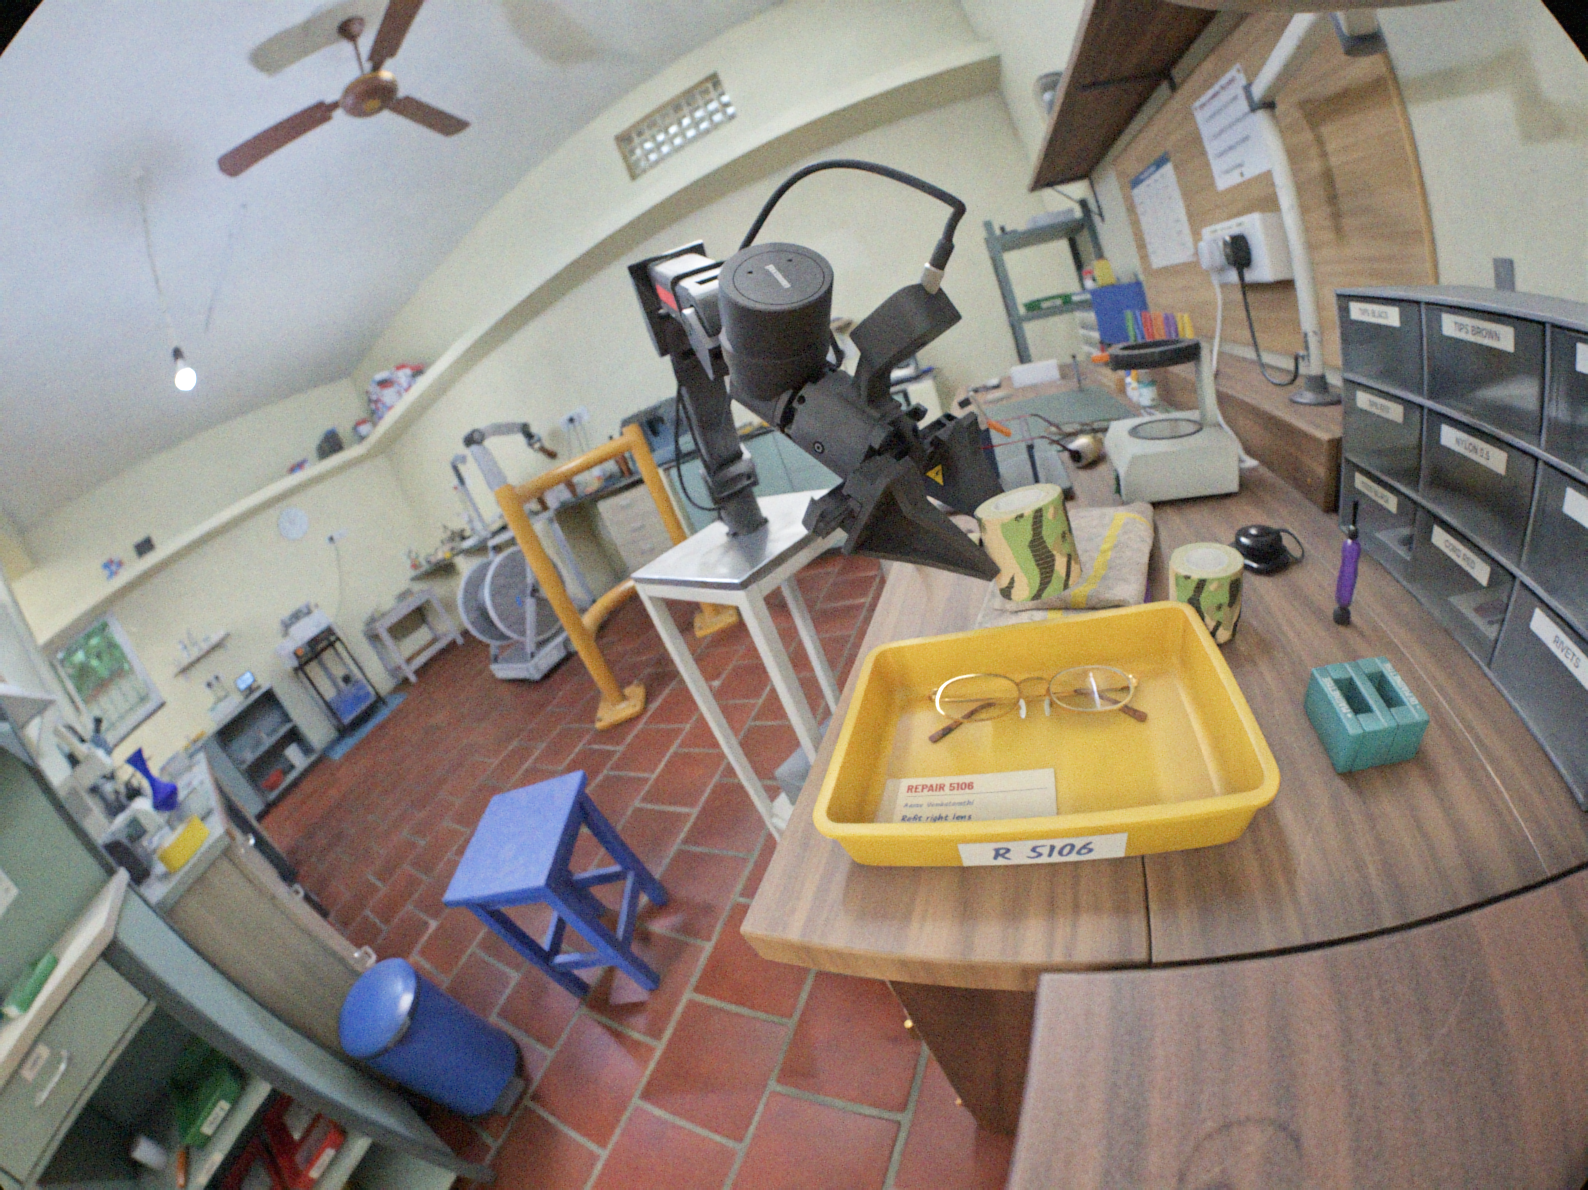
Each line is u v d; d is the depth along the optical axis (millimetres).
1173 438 438
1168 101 464
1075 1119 86
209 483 2755
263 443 3202
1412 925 98
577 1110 763
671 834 1463
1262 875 155
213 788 955
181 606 2534
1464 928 58
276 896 704
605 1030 935
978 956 189
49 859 276
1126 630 285
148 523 2261
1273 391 437
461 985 1123
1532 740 98
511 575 2789
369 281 2618
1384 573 242
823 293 238
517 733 2424
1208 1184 55
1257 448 446
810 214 2260
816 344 270
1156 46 349
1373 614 224
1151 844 184
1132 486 458
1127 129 684
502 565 2741
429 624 4699
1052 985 121
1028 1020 255
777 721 1783
